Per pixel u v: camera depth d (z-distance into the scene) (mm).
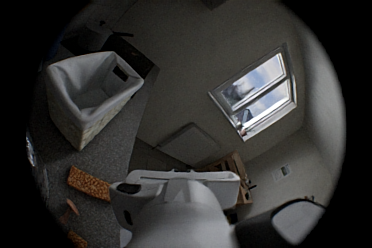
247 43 740
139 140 1516
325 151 888
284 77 1012
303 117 1441
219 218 67
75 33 234
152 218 61
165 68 913
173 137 1463
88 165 195
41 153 95
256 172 2027
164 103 1173
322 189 755
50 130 132
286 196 1309
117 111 319
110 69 270
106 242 116
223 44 770
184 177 157
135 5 454
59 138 151
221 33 698
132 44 713
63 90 98
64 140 162
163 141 1599
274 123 1499
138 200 87
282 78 1028
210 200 88
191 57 858
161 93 1088
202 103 1205
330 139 703
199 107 1240
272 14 449
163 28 655
